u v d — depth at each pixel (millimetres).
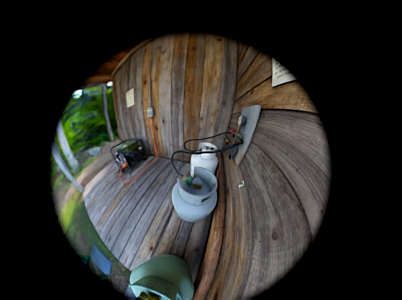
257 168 215
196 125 869
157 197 783
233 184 416
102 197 603
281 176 102
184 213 365
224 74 323
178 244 423
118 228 416
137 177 981
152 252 353
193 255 356
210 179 436
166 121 920
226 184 554
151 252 350
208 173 434
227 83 398
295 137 52
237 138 334
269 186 140
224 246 231
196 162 719
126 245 323
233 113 573
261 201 155
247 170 285
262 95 122
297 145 50
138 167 1157
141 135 1189
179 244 424
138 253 308
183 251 380
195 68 335
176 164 1266
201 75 398
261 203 152
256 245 90
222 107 623
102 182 788
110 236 314
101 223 359
